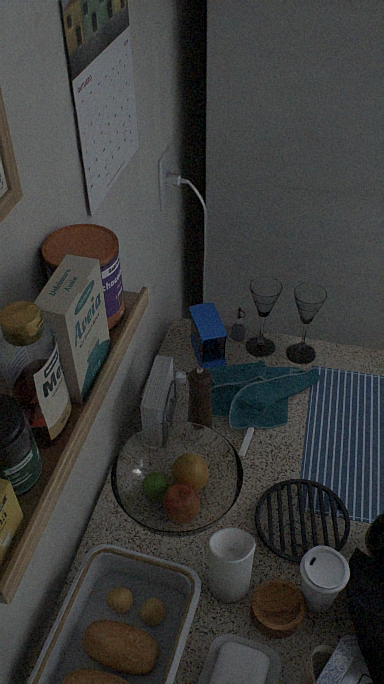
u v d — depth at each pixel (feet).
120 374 4.221
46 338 2.332
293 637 3.397
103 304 2.600
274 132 4.369
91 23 2.771
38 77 2.421
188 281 5.926
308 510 3.966
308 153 4.414
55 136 2.659
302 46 3.927
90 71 2.852
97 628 3.275
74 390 2.508
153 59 3.779
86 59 2.786
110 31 3.001
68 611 3.279
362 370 4.854
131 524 3.908
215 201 4.873
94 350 2.588
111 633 3.251
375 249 4.815
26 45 2.287
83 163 2.957
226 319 5.694
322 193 4.601
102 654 3.184
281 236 4.945
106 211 3.432
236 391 4.654
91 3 2.734
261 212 4.840
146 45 3.607
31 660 3.411
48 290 2.317
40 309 2.239
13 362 2.250
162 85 4.053
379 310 5.203
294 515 3.947
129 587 3.598
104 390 2.635
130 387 4.525
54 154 2.680
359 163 4.371
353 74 3.967
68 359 2.384
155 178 4.261
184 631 3.192
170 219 4.857
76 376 2.444
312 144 4.361
